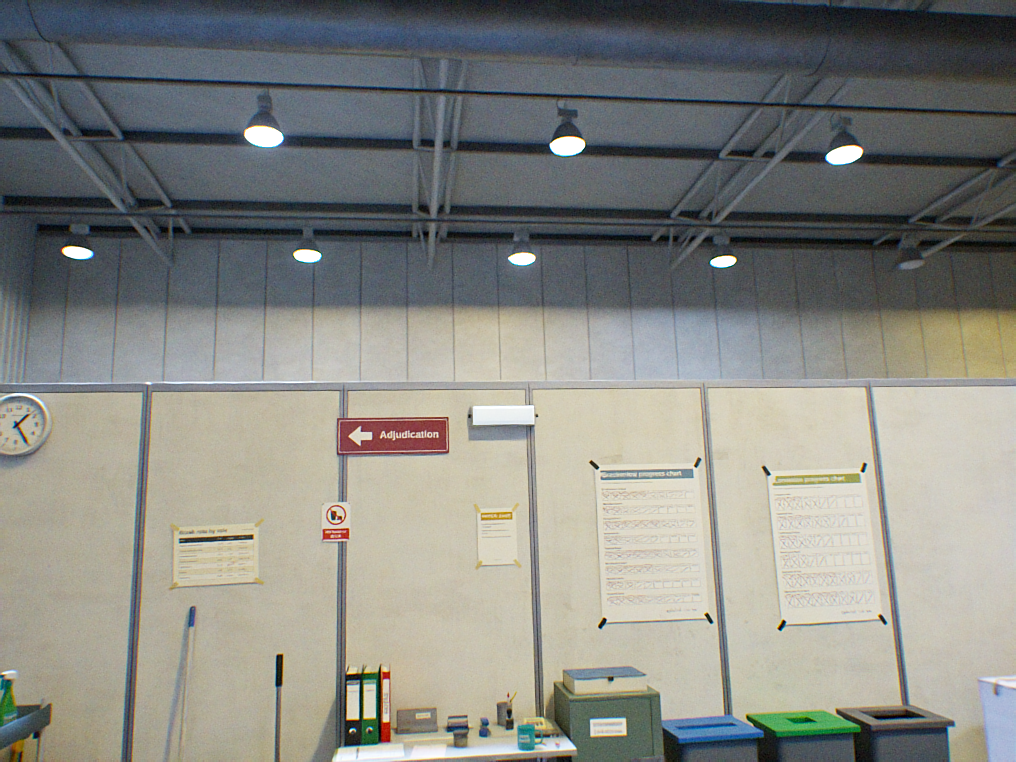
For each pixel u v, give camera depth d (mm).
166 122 14042
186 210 17778
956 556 4549
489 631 4157
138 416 4149
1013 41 9724
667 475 4425
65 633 3911
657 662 4231
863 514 4524
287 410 4247
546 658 4166
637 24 9142
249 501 4135
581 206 18200
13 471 4024
